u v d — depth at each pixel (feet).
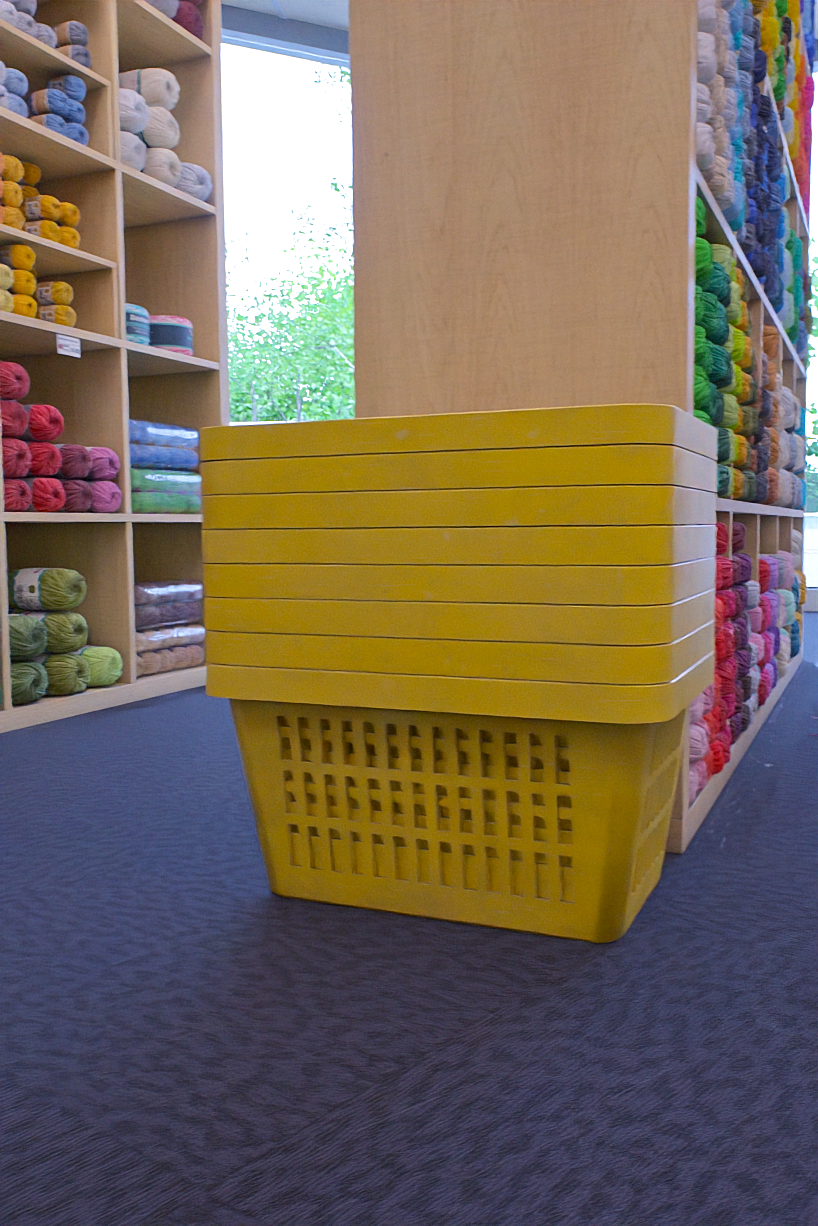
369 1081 2.275
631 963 2.876
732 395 4.697
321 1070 2.323
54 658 6.761
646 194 3.699
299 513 3.105
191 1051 2.413
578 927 3.015
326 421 3.048
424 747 3.088
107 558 7.336
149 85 7.451
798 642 8.199
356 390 4.195
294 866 3.362
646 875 3.257
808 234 8.842
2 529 6.231
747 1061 2.345
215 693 3.277
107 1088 2.256
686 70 3.616
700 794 4.181
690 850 3.871
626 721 2.774
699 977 2.783
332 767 3.227
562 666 2.827
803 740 5.824
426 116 3.994
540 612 2.839
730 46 4.388
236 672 3.232
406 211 4.055
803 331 7.966
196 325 8.258
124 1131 2.094
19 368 6.298
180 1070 2.329
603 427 2.736
